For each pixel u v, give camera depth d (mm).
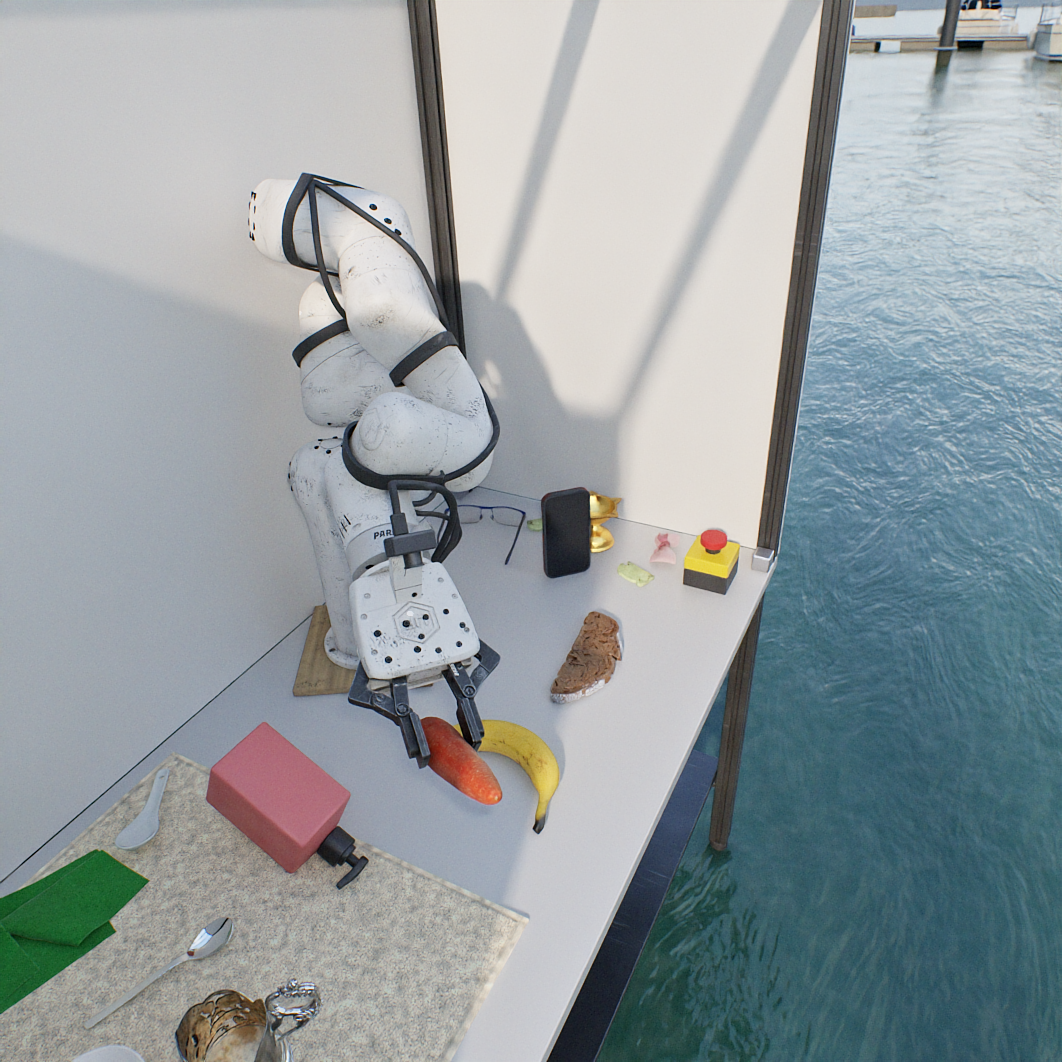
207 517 1009
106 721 938
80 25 738
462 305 1366
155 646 979
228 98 900
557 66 1101
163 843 888
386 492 757
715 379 1220
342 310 831
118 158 802
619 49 1053
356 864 833
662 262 1169
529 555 1346
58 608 852
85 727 913
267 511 1102
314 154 1034
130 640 944
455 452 755
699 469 1309
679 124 1065
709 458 1291
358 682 686
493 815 908
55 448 810
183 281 902
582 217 1191
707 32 996
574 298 1263
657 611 1206
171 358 911
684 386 1249
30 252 746
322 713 1055
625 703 1048
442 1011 724
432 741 678
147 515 928
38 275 757
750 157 1045
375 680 716
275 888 836
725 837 1650
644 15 1019
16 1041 712
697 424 1271
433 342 806
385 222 817
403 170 1199
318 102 1020
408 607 708
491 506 1487
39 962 773
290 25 954
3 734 825
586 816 902
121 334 848
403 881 837
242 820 839
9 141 707
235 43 892
